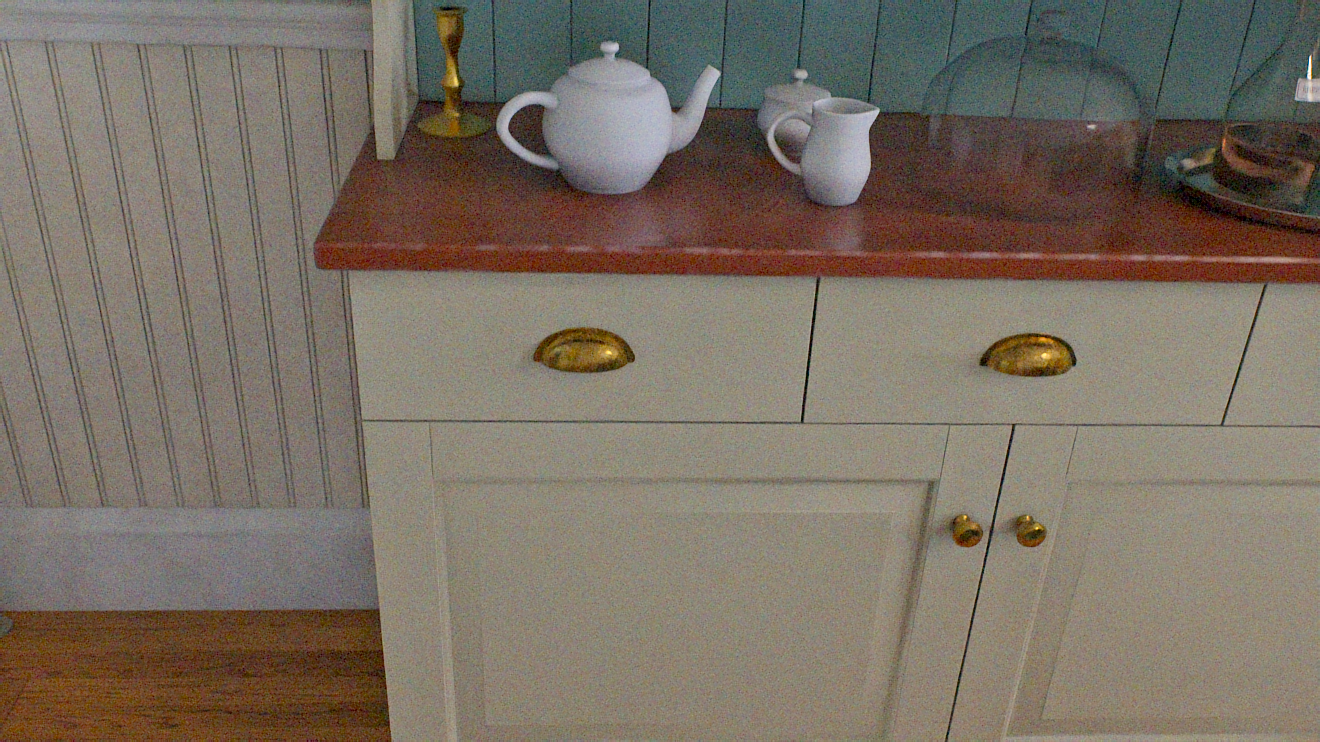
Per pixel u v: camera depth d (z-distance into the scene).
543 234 1.166
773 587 1.390
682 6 1.494
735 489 1.327
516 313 1.199
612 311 1.204
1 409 1.763
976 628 1.436
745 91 1.550
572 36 1.504
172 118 1.568
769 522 1.344
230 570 1.909
